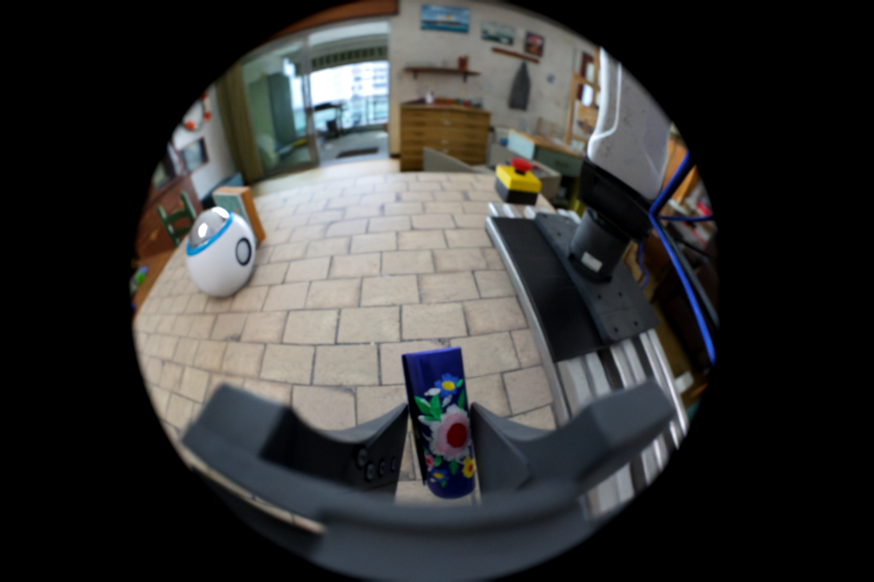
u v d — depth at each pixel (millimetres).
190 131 1182
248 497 99
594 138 107
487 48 1614
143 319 196
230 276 223
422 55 1723
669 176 1903
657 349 165
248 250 250
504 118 2411
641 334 181
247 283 268
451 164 787
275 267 289
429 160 886
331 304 252
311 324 234
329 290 265
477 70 1886
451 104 2109
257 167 2384
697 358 775
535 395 189
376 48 2791
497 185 432
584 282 207
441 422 109
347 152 3121
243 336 214
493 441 72
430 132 2086
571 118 1359
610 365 172
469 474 106
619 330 168
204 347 194
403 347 223
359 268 289
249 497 99
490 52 1658
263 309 242
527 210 332
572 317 191
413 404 129
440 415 110
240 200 256
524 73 1765
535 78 1875
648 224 125
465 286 275
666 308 1116
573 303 202
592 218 184
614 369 165
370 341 225
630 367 161
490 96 2173
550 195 850
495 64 1793
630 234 156
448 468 104
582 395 147
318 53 2585
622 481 87
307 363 204
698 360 763
